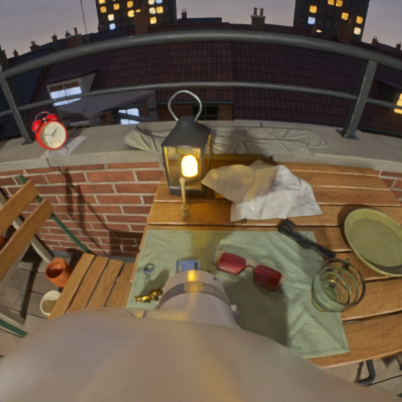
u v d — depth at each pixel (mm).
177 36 568
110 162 715
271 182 458
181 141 459
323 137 771
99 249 1167
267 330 323
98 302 615
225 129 793
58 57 580
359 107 697
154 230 485
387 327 302
